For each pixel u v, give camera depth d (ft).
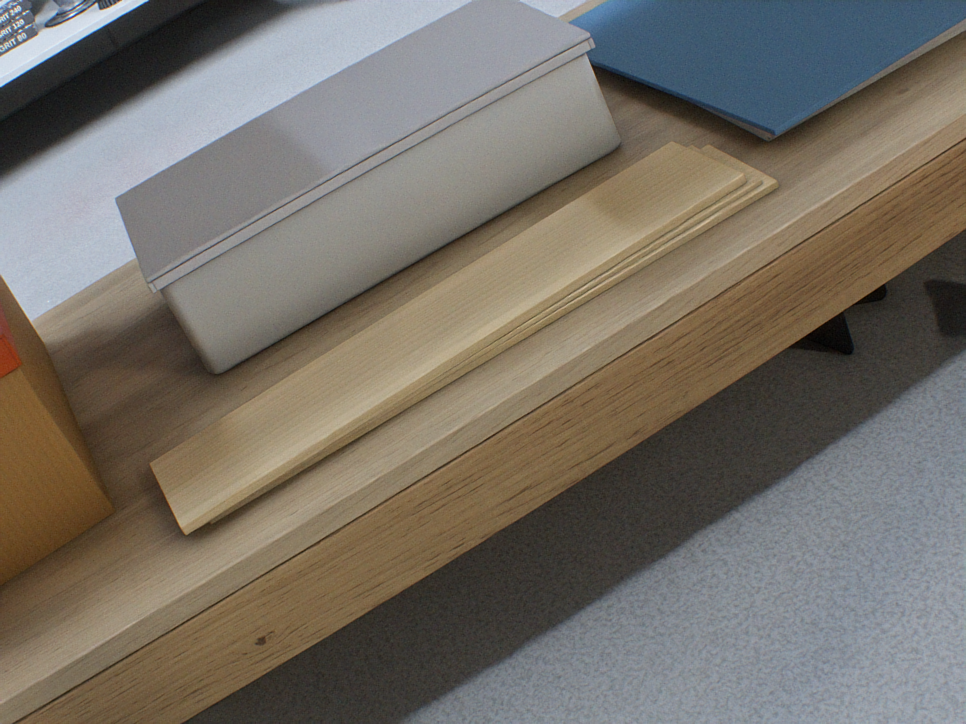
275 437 3.127
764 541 3.295
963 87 3.304
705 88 3.709
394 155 3.508
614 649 3.206
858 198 3.174
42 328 4.353
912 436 3.372
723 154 3.457
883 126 3.303
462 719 3.210
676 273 3.137
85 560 3.137
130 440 3.514
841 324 3.675
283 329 3.601
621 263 3.199
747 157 3.439
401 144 3.503
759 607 3.128
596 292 3.187
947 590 2.928
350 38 7.699
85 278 6.389
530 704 3.166
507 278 3.294
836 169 3.227
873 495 3.266
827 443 3.484
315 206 3.503
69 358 4.078
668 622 3.207
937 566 2.997
